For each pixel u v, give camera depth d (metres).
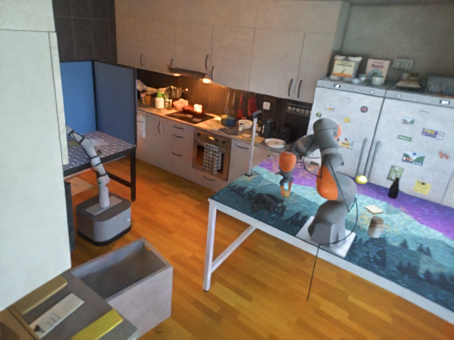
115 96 3.838
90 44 4.834
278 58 3.631
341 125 3.100
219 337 2.437
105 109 4.016
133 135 3.821
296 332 2.526
